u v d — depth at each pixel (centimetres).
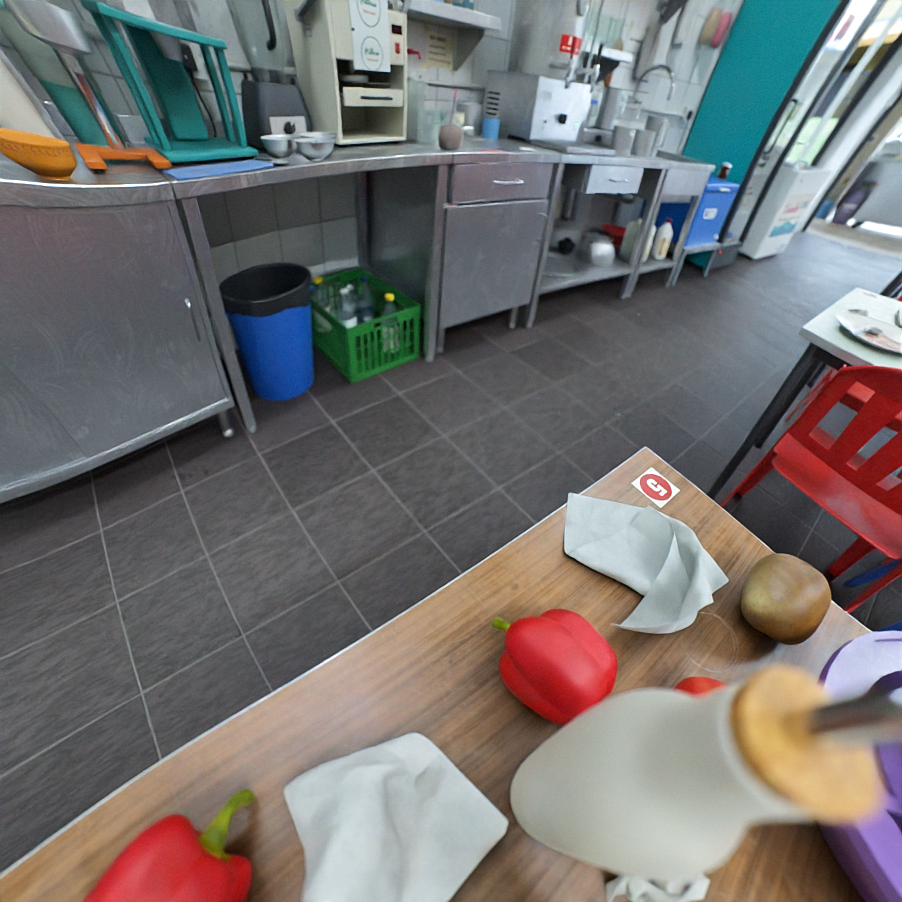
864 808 8.0
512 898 23.3
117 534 118.3
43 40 76.7
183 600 107.8
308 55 115.6
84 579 107.0
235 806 23.3
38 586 104.0
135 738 83.5
